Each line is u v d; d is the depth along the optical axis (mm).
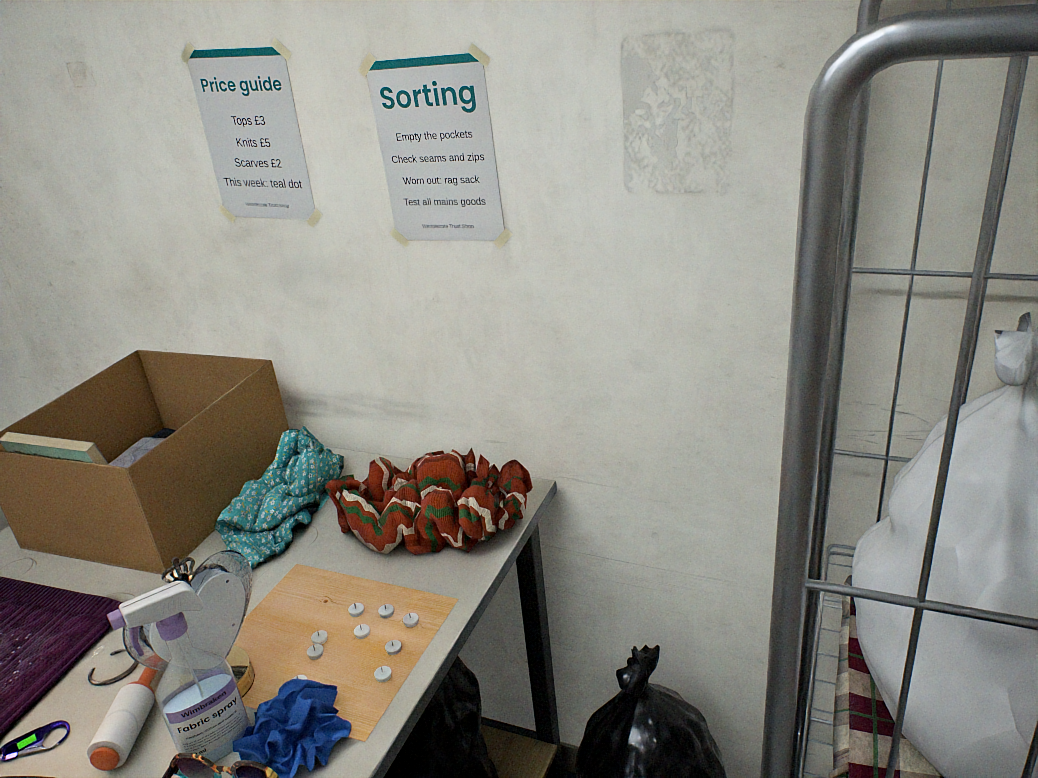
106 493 1357
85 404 1630
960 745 769
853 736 926
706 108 1171
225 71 1437
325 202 1490
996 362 797
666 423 1438
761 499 1438
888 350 1234
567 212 1324
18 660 1239
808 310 501
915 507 852
